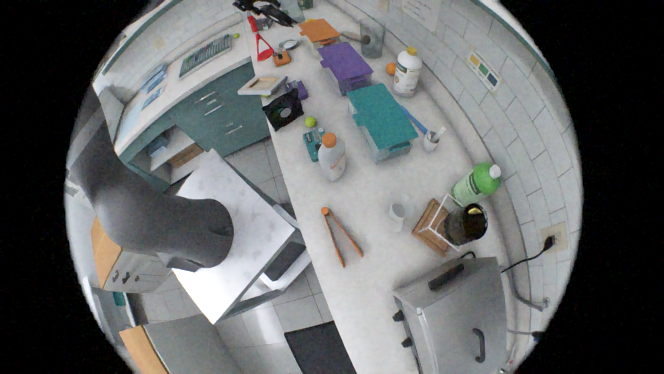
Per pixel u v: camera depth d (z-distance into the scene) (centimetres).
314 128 70.9
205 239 53.6
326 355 124.0
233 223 65.4
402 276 54.9
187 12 75.4
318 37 72.1
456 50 43.5
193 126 120.8
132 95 106.8
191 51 106.6
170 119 104.5
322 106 73.2
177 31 86.0
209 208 59.2
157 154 140.0
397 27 64.4
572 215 17.8
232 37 100.7
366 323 52.2
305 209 63.5
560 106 14.8
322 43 72.6
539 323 25.1
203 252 54.3
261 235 63.3
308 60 82.0
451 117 63.6
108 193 23.7
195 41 104.1
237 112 129.2
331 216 60.2
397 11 56.5
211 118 122.9
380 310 52.9
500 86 34.5
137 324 137.0
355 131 68.9
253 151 176.5
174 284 150.8
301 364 123.0
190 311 142.5
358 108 58.9
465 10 27.6
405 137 54.7
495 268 29.2
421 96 70.6
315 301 138.0
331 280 57.0
